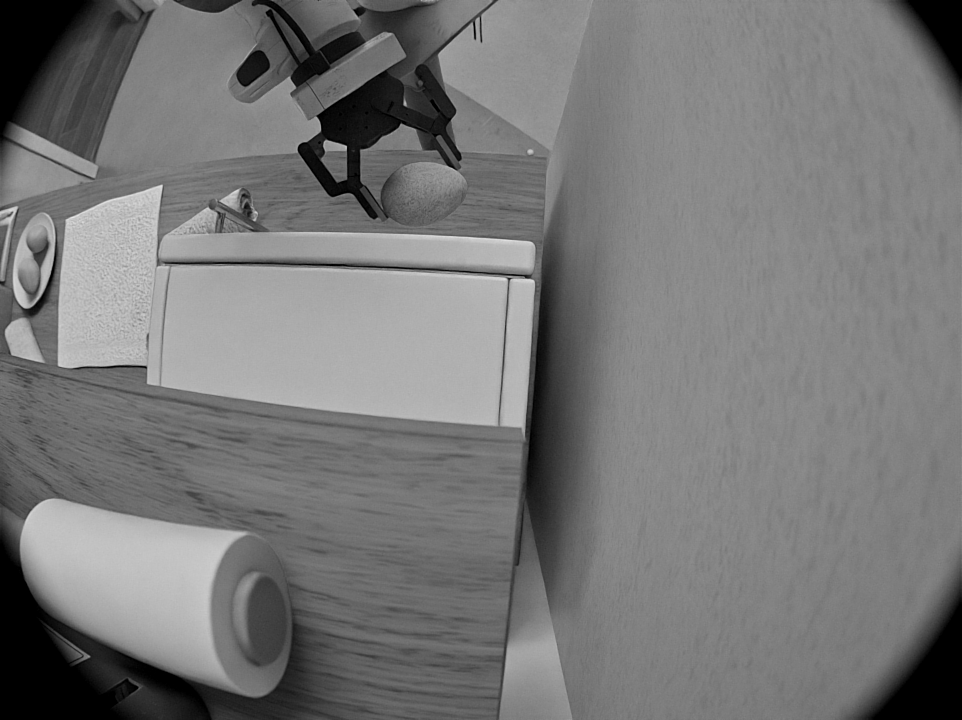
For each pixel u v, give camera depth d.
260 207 0.646
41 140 1.125
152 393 0.142
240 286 0.370
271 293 0.370
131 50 1.596
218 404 0.143
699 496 0.168
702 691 0.124
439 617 0.135
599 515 0.329
